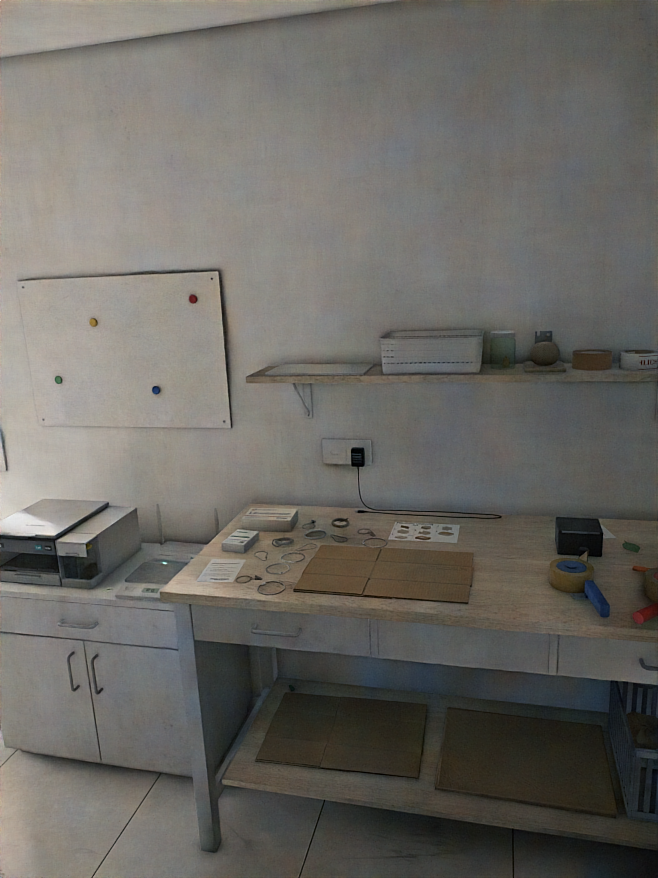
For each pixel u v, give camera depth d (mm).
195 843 2122
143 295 2419
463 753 2161
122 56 2240
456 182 2087
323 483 2443
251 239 2287
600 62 1918
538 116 1989
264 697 2546
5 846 2146
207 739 2011
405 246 2171
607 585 1769
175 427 2532
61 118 2344
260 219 2263
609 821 1894
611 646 1619
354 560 1973
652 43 1877
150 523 2664
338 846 2086
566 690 2412
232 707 2518
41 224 2461
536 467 2243
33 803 2316
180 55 2194
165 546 2530
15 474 2763
